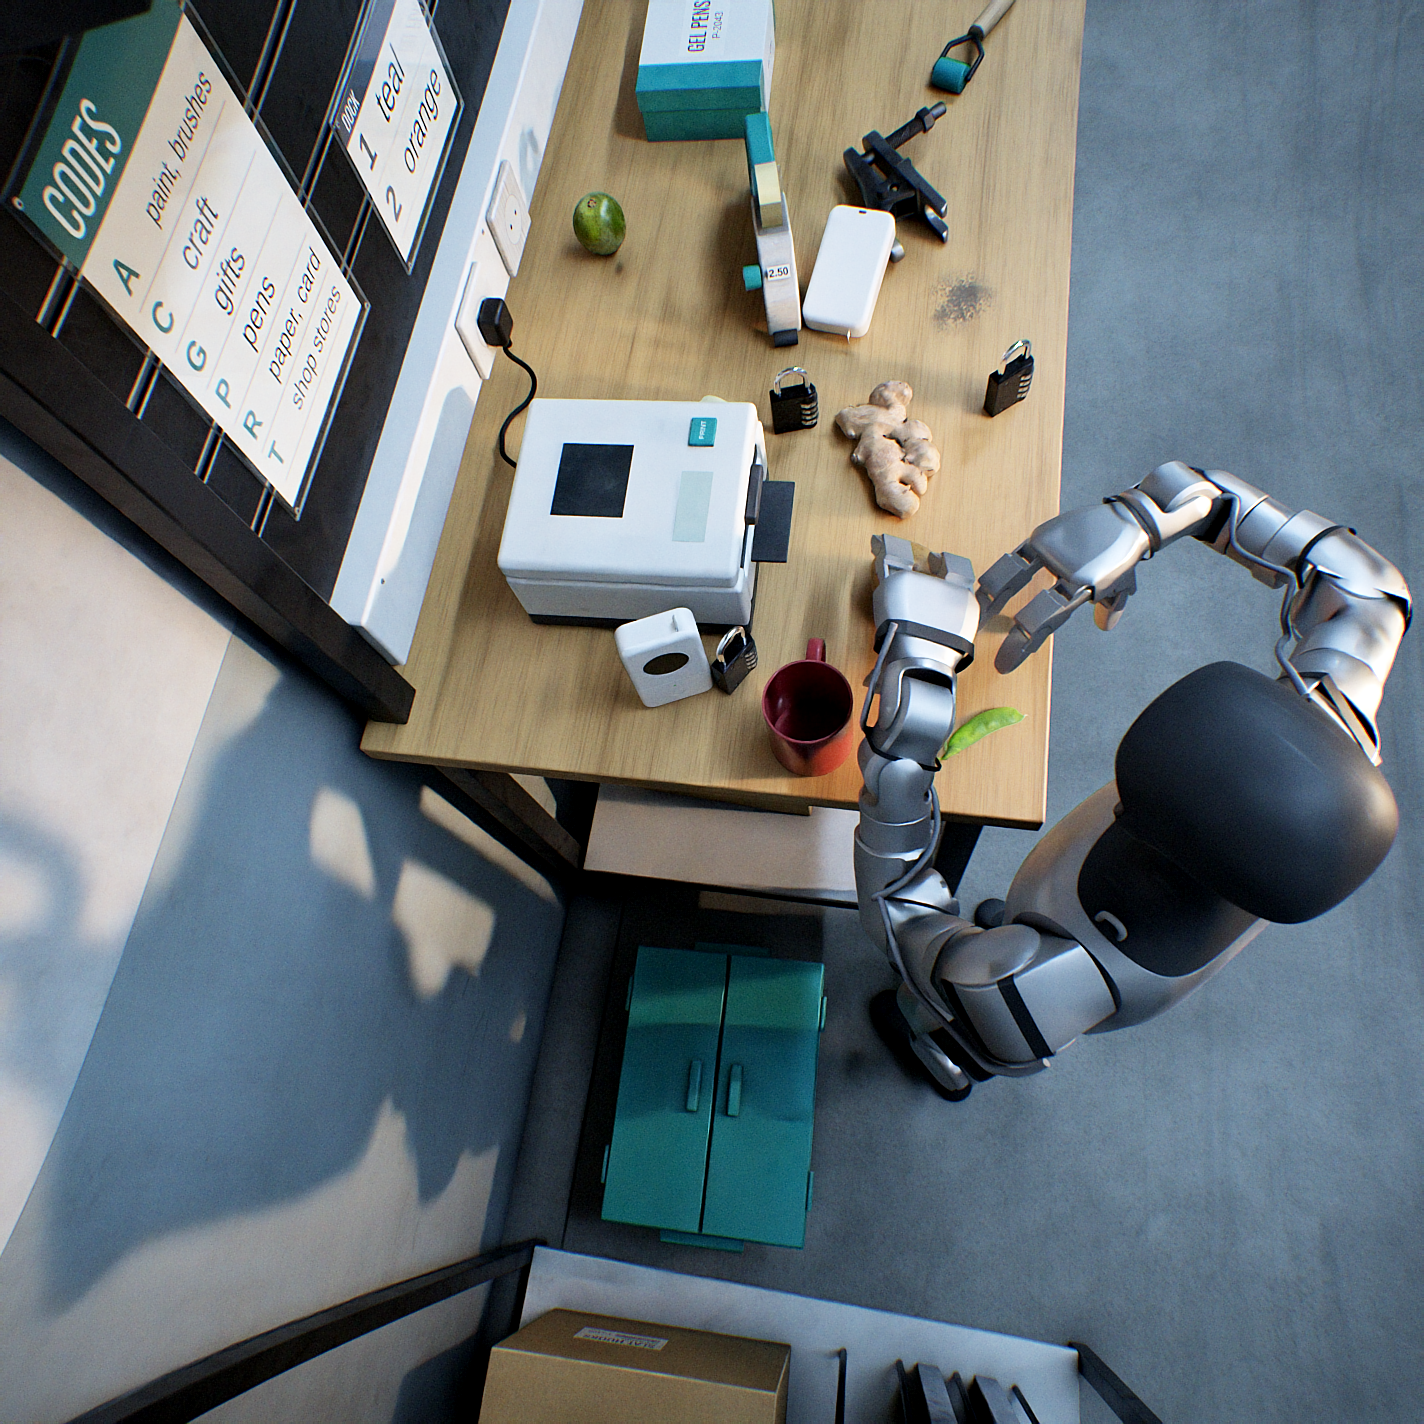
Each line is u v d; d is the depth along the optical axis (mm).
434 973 1356
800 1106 1529
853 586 1076
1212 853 556
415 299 1046
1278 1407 1532
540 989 1795
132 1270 847
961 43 1304
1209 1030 1710
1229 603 1971
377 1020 1212
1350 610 838
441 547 1154
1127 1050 1714
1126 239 2303
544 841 1519
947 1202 1666
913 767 837
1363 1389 1532
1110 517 911
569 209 1313
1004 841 1860
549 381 1219
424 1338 1442
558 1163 1757
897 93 1316
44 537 687
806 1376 1535
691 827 1702
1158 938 692
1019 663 927
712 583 963
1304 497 2030
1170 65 2463
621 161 1332
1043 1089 1708
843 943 1830
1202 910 678
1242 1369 1548
